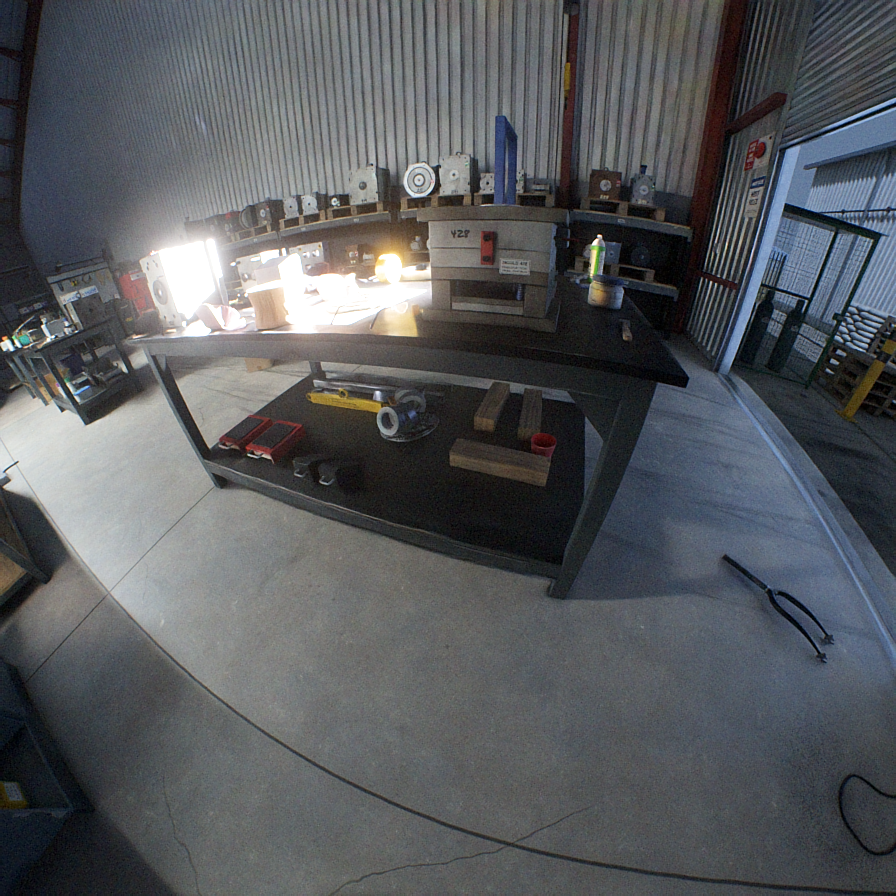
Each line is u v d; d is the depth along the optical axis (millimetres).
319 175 4011
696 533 1261
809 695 644
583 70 2364
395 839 510
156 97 3351
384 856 476
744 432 1913
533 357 547
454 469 1316
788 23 1062
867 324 3971
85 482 1529
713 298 2955
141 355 3965
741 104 1868
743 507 1359
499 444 1446
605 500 739
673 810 509
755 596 976
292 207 3873
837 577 957
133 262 6161
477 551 1034
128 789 475
